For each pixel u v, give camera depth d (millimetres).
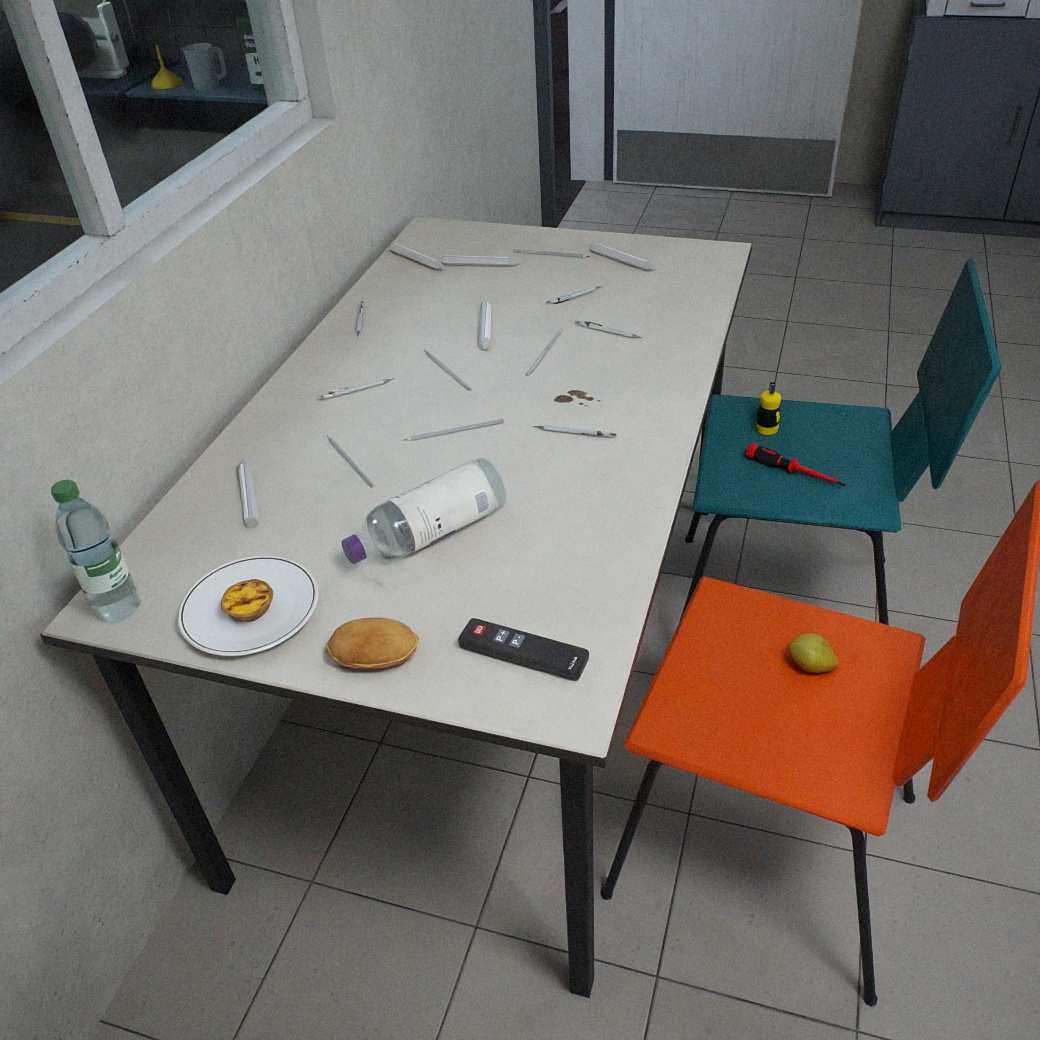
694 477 2712
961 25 3314
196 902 1827
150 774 1704
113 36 3293
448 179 2597
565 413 1683
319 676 1261
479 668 1257
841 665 1588
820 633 1643
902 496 1898
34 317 1356
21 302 1331
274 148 1864
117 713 1589
